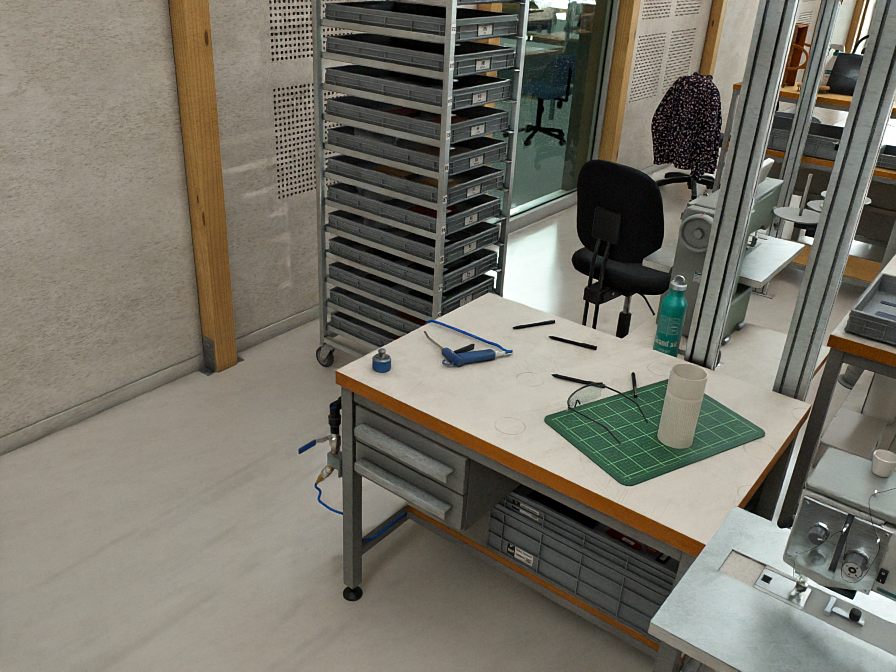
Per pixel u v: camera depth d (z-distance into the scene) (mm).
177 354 3456
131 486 2823
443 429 1879
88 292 3024
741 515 1471
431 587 2458
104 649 2194
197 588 2409
